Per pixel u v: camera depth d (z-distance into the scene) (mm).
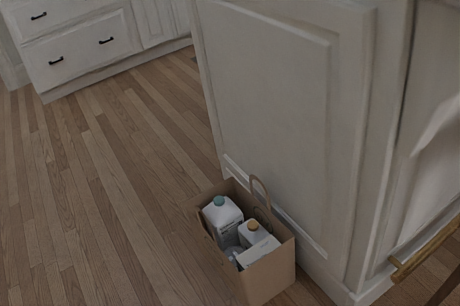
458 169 877
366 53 506
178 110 1932
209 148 1652
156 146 1712
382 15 465
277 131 856
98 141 1809
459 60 412
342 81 575
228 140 1178
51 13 1883
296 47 643
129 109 2011
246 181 1199
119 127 1882
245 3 738
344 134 634
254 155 1044
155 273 1176
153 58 2503
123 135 1820
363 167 658
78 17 1989
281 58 702
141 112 1967
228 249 1090
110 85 2282
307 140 756
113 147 1751
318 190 809
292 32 633
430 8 414
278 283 1034
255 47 768
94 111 2052
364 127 597
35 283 1177
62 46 2019
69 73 2128
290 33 639
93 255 1257
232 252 1079
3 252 1300
